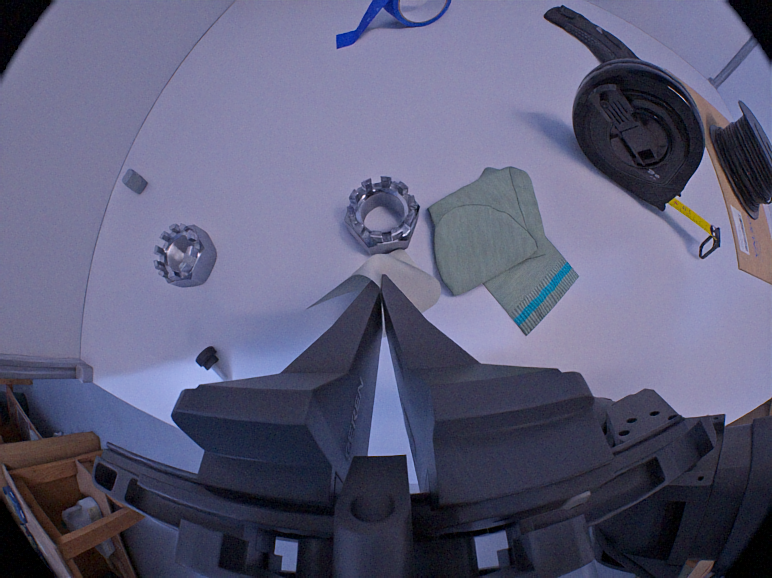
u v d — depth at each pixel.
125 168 0.241
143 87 0.228
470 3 0.278
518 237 0.185
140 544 0.793
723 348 0.181
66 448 0.649
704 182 0.221
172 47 0.242
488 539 0.847
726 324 0.186
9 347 0.092
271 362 0.197
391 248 0.199
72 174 0.165
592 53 0.260
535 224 0.199
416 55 0.250
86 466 0.701
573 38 0.266
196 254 0.188
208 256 0.201
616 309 0.197
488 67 0.246
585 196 0.215
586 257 0.206
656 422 0.084
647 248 0.206
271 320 0.203
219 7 0.287
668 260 0.203
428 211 0.210
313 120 0.235
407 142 0.227
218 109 0.246
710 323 0.188
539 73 0.245
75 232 0.188
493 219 0.194
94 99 0.157
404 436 0.186
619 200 0.215
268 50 0.263
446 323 0.200
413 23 0.254
